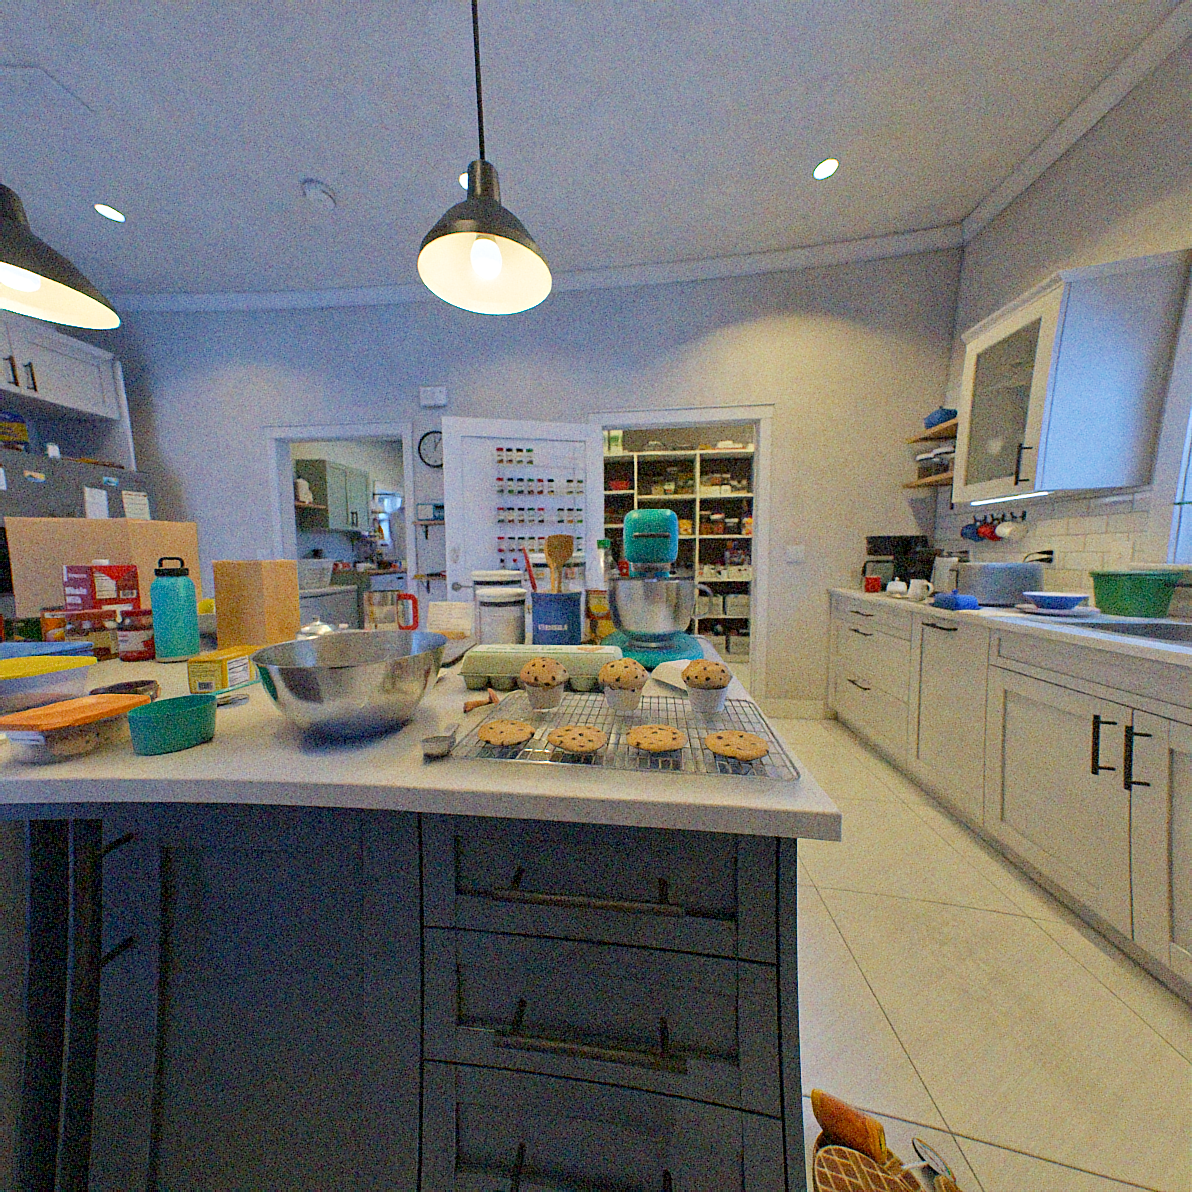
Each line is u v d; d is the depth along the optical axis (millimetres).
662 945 506
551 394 3185
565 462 3083
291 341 3390
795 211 2575
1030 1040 1170
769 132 2124
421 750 586
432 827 530
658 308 3053
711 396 3055
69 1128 633
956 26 1820
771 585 3103
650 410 3094
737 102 1991
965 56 1916
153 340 3519
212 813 564
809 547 3053
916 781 2262
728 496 4630
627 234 2707
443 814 527
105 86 2040
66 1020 617
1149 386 1812
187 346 3492
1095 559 1995
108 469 3131
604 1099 528
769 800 463
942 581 2343
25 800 554
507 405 3229
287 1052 583
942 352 2871
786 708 3141
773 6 1704
